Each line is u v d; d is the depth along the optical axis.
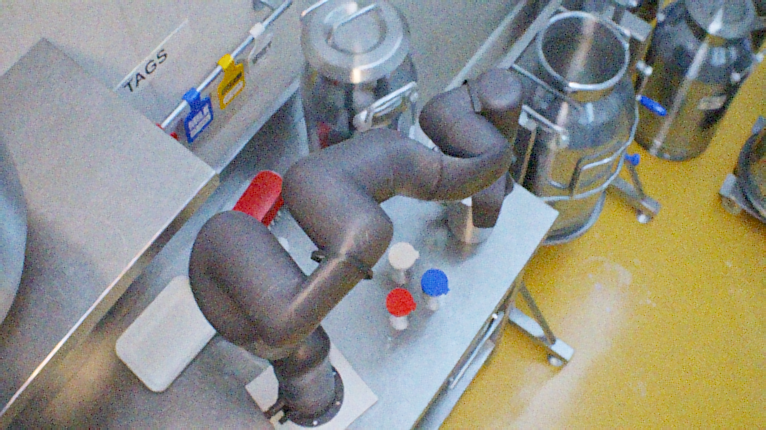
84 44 1.103
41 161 0.929
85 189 0.911
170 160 0.930
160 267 1.500
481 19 2.558
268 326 0.834
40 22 1.006
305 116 1.433
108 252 0.873
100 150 0.936
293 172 0.871
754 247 2.560
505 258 1.539
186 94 1.318
